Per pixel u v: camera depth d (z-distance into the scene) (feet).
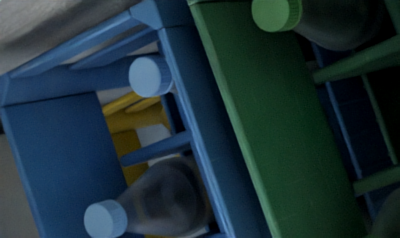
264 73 2.588
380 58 2.658
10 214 4.107
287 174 2.515
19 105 2.935
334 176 2.694
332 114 3.440
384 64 2.909
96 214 2.831
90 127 3.147
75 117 3.107
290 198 2.490
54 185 2.944
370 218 3.158
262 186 2.416
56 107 3.054
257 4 2.446
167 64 2.679
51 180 2.941
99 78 3.207
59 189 2.955
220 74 2.441
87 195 3.040
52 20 2.807
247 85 2.507
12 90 2.883
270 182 2.444
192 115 2.504
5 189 4.131
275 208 2.423
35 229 4.188
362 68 2.772
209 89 2.590
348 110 3.164
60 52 2.727
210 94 2.586
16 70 2.827
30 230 4.164
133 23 2.662
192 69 2.559
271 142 2.506
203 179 3.024
